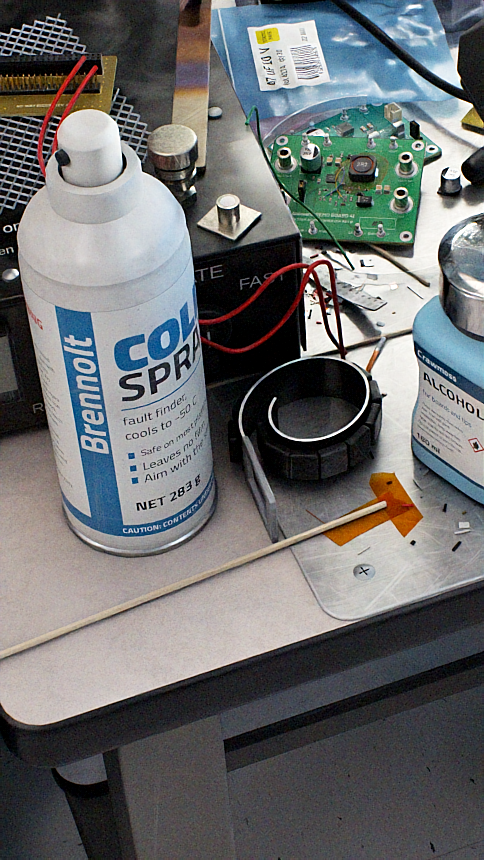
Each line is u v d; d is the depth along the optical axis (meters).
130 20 0.918
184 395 0.749
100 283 0.691
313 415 0.849
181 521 0.794
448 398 0.783
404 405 0.850
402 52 0.999
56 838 1.648
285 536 0.802
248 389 0.862
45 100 0.871
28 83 0.871
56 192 0.686
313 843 1.630
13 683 0.759
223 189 0.826
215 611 0.778
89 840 1.436
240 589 0.785
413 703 1.545
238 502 0.818
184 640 0.769
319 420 0.846
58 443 0.771
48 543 0.808
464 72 0.775
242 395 0.832
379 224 0.916
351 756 1.688
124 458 0.757
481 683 1.561
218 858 0.952
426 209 0.941
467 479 0.801
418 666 1.505
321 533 0.801
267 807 1.657
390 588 0.779
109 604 0.784
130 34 0.910
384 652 0.788
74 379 0.729
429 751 1.687
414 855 1.617
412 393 0.854
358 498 0.814
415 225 0.921
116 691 0.753
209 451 0.794
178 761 0.882
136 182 0.688
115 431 0.745
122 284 0.693
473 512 0.805
